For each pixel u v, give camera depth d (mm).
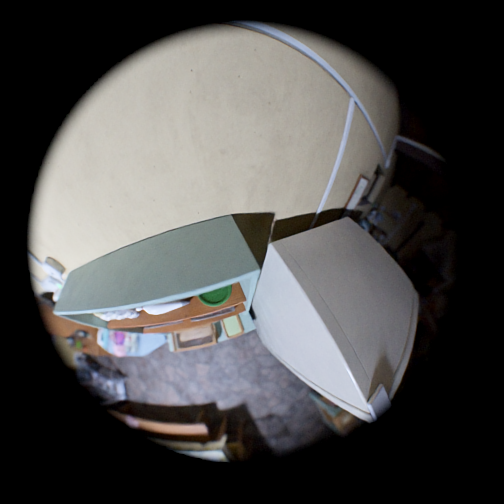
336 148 250
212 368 936
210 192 248
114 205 142
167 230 265
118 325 224
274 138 196
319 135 205
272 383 776
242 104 120
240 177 249
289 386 706
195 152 168
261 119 154
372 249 283
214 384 752
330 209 545
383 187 876
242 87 90
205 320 559
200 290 163
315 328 169
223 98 102
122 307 112
